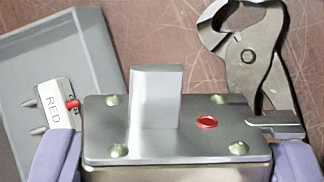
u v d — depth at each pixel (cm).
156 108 13.6
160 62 35.1
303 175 13.0
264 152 13.3
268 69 31.7
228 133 13.9
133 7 35.2
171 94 13.5
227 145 13.4
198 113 14.6
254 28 31.5
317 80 31.7
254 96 32.0
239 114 14.7
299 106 32.3
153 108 13.6
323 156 32.2
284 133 14.1
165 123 13.9
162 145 13.3
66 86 36.6
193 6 33.8
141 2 35.0
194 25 33.9
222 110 14.8
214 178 13.2
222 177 13.3
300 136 14.2
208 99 15.3
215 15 32.2
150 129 13.8
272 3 30.9
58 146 13.5
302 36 31.7
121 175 12.9
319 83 31.7
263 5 31.1
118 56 36.1
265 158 13.2
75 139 14.0
